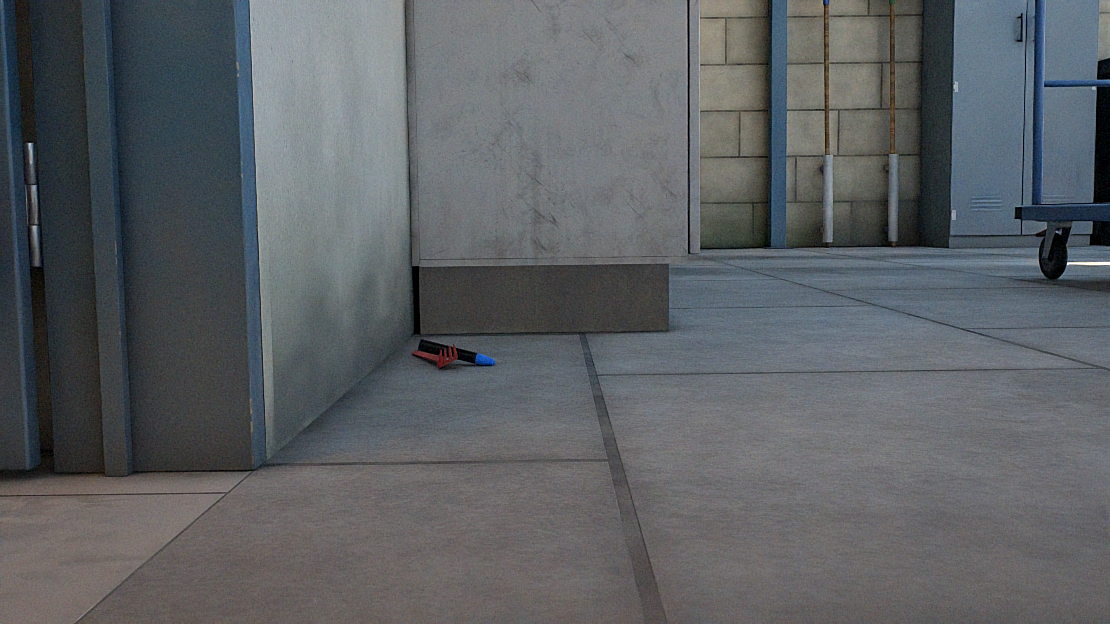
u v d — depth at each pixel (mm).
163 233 806
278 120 910
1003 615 510
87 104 786
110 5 791
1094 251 4782
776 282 2958
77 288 810
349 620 515
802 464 820
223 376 816
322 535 653
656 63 1727
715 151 5793
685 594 544
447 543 634
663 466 820
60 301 810
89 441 820
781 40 5624
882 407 1054
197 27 793
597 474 798
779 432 941
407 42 1723
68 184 803
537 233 1750
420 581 569
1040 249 2956
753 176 5805
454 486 768
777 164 5681
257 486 776
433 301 1760
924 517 674
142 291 810
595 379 1258
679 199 1746
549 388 1197
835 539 632
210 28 793
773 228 5710
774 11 5611
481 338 1697
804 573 573
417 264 1754
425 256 1753
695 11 1722
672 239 1752
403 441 925
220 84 796
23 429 794
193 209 805
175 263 808
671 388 1186
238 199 804
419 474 805
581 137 1737
